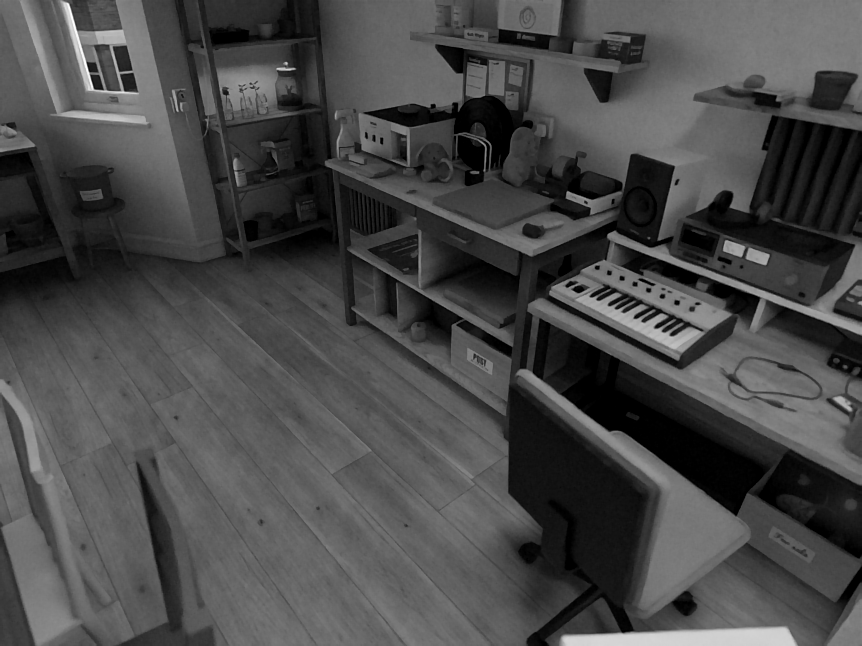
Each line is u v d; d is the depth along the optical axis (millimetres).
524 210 2120
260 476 2259
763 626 1764
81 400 2634
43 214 3745
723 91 1790
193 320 3206
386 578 1894
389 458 2341
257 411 2577
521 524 2075
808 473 1946
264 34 3233
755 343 1733
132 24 3082
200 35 3250
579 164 2405
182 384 2734
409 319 2911
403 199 2344
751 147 1882
